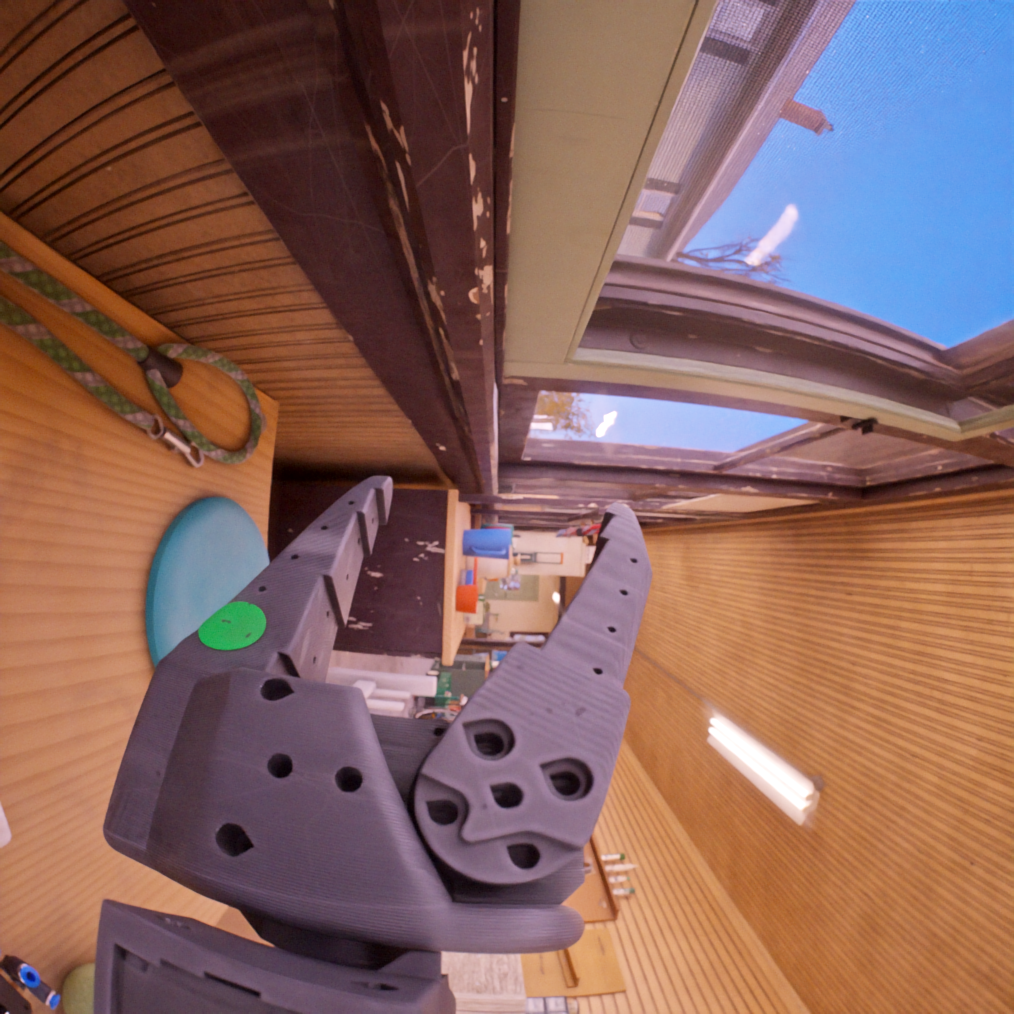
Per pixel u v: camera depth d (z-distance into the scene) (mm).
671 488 1615
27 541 166
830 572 2034
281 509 1258
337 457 1245
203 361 339
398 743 55
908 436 635
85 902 132
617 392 628
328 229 249
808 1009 986
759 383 476
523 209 231
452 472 1342
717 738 2685
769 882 1898
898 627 1479
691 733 3548
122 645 253
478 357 376
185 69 96
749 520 2932
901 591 1491
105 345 219
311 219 236
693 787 3296
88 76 76
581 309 353
